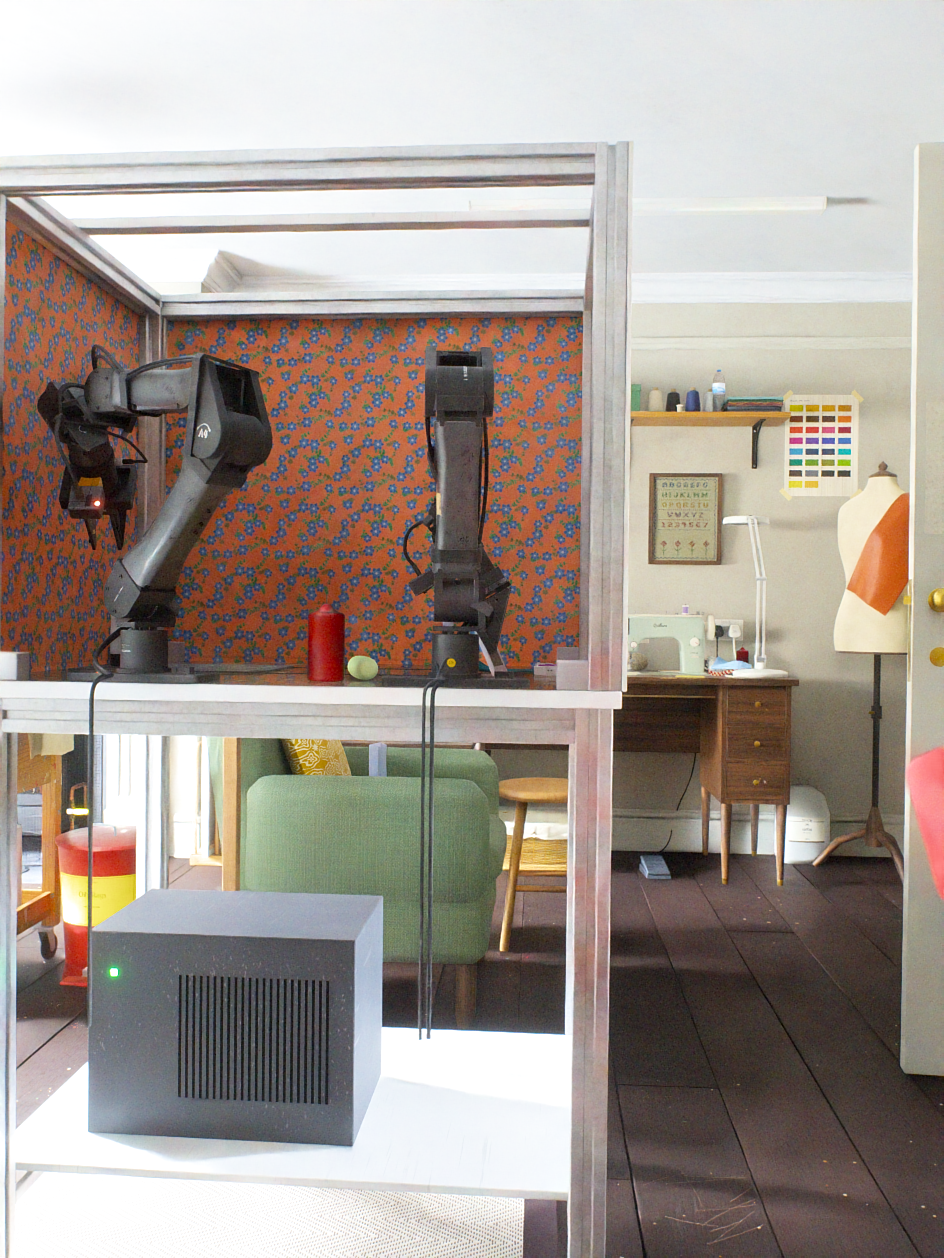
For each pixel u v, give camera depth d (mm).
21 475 1612
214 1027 1572
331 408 2069
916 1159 2028
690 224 4028
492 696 1389
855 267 4492
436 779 2587
